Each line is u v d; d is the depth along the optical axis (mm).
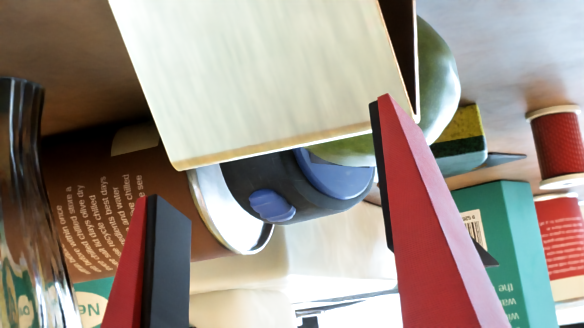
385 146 170
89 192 486
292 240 676
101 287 581
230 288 685
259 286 700
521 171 840
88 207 486
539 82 545
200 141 222
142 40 217
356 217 829
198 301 688
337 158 375
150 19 215
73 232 492
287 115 215
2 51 386
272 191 435
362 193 464
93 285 579
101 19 366
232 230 488
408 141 169
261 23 210
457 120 576
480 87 539
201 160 224
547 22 440
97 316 576
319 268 715
